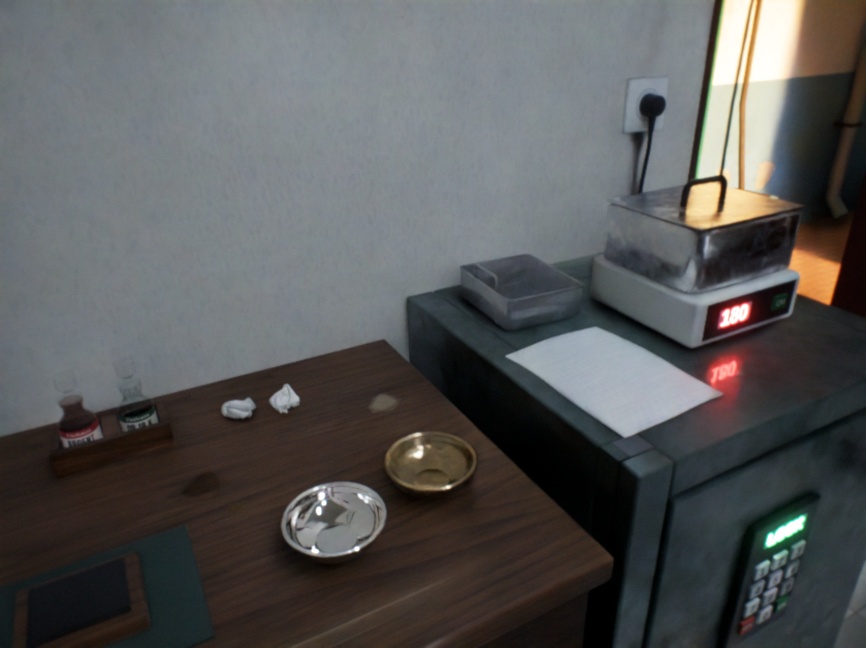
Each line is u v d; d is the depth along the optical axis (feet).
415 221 3.019
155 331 2.634
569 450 2.178
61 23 2.110
